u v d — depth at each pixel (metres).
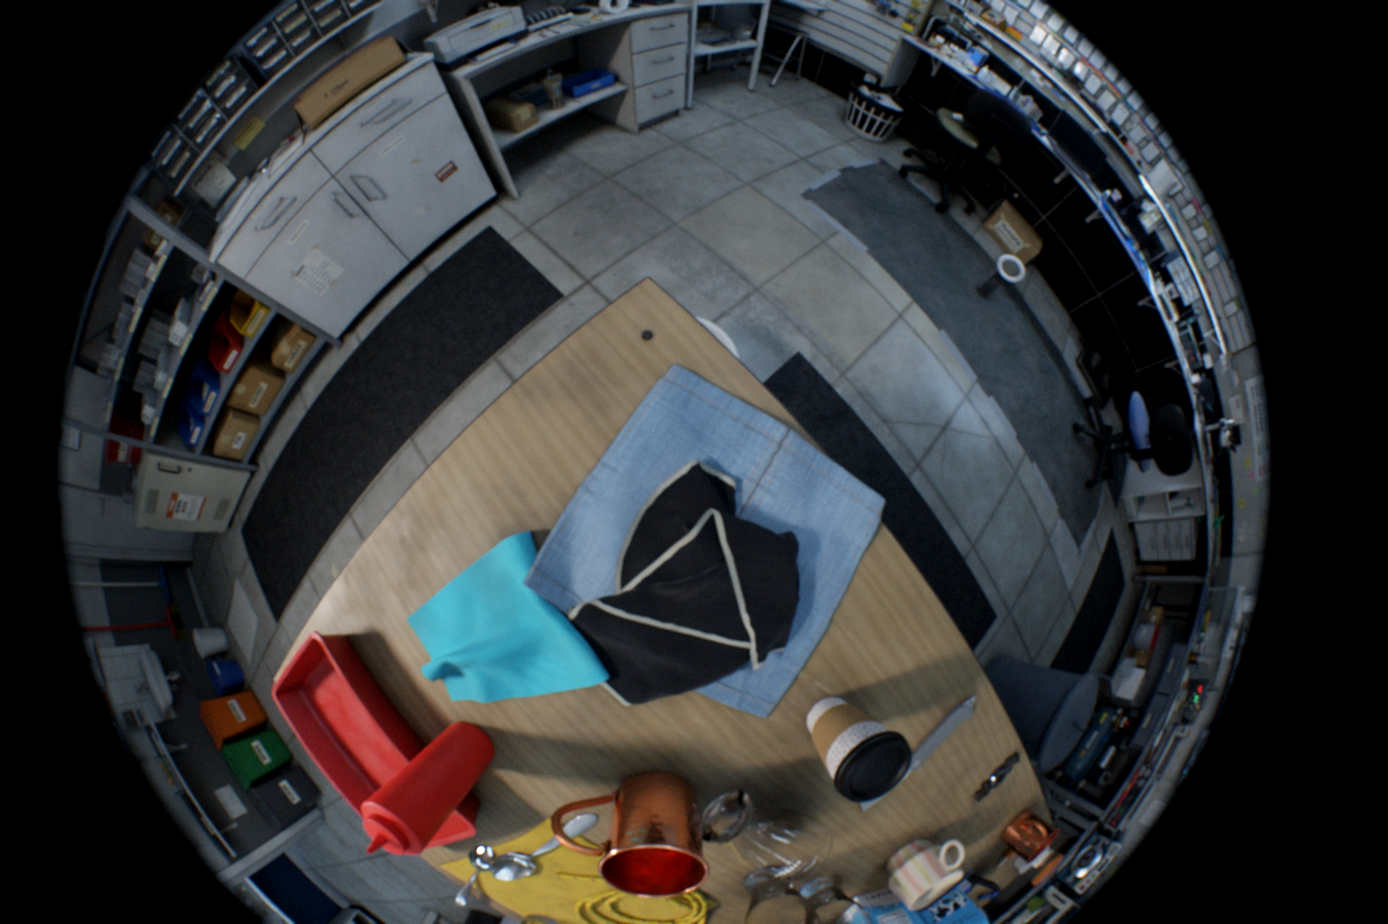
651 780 0.267
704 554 0.282
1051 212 0.994
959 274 1.343
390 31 0.384
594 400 0.328
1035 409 1.259
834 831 0.268
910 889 0.175
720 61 1.517
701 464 0.314
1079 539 1.173
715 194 1.375
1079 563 1.157
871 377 1.267
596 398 0.328
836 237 1.351
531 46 0.666
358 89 0.440
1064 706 0.570
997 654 1.120
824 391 1.256
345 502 1.209
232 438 0.986
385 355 1.286
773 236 1.345
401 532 0.313
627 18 0.705
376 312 1.319
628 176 1.393
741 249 1.334
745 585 0.289
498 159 1.115
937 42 0.599
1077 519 1.187
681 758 0.287
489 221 1.368
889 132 1.409
